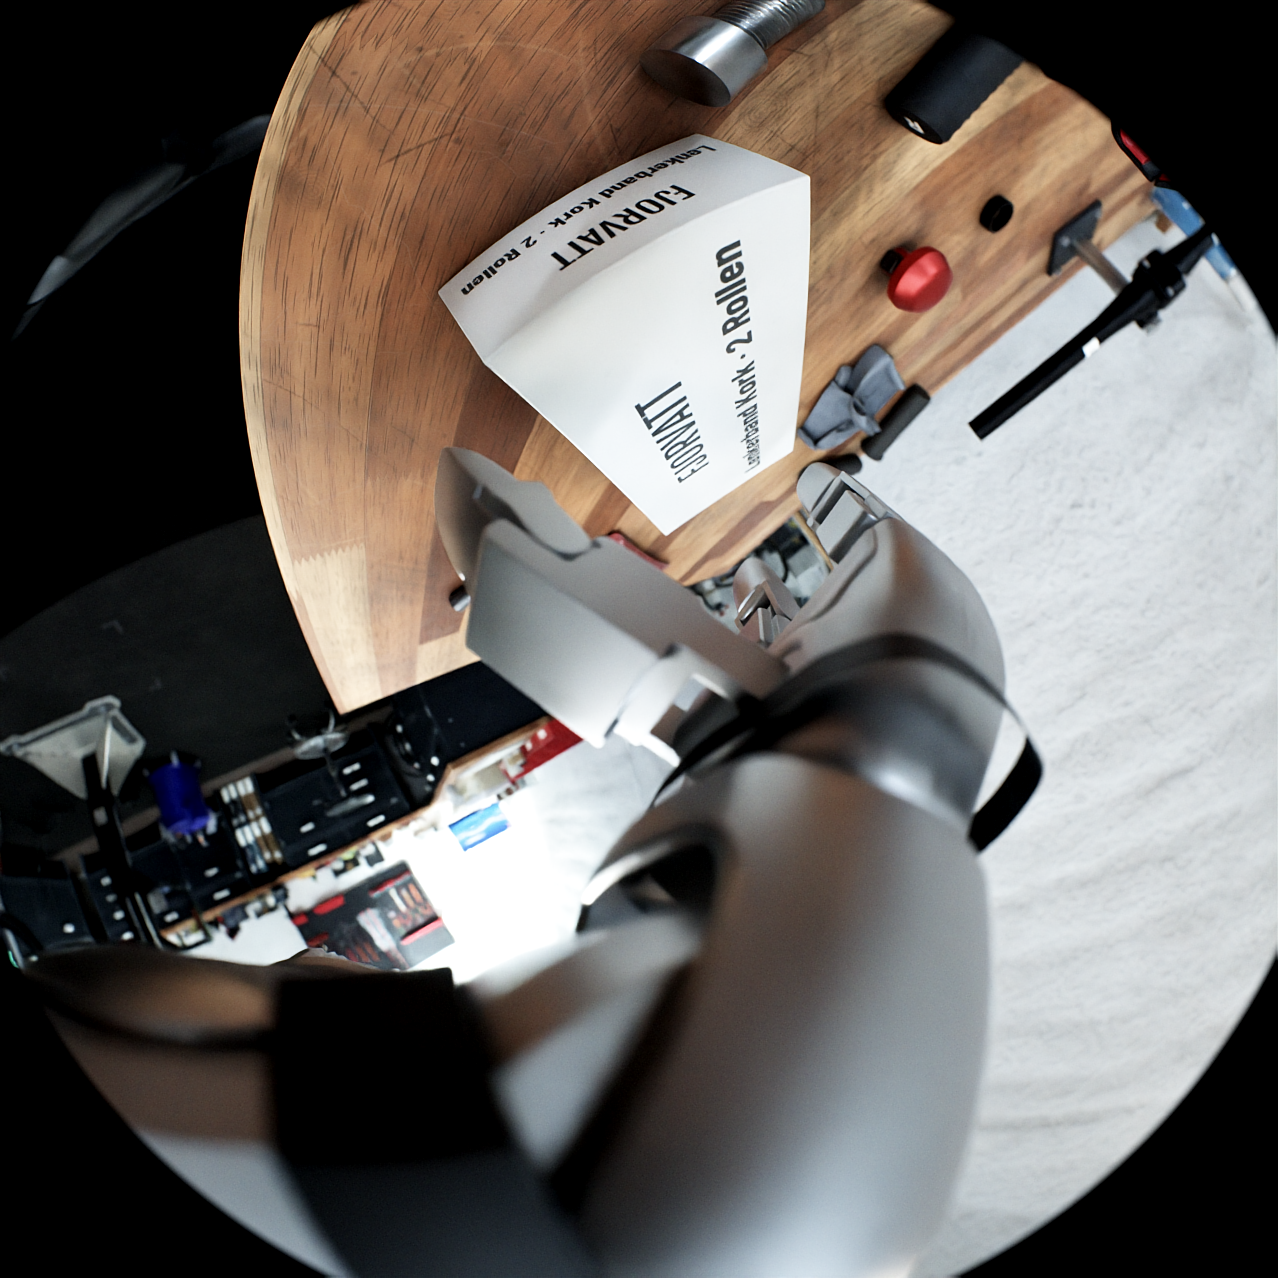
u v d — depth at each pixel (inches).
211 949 57.61
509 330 3.16
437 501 3.49
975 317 9.60
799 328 4.91
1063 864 17.05
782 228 2.90
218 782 68.97
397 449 5.66
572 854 91.75
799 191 2.37
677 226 2.62
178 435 16.26
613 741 71.44
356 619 9.18
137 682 28.70
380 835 101.43
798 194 2.41
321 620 8.17
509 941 119.48
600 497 11.25
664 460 7.05
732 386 5.78
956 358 12.94
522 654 2.67
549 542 2.52
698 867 2.23
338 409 4.22
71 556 11.34
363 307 3.12
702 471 8.28
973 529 24.50
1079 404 14.57
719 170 2.43
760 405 6.76
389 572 8.51
